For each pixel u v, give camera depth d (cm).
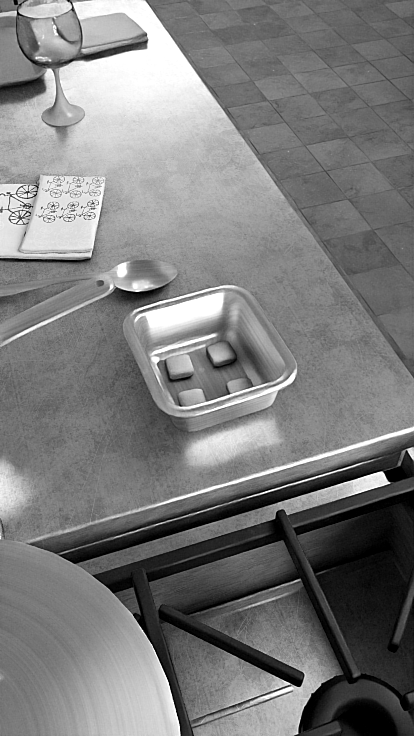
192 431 78.3
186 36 360.6
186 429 76.5
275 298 92.8
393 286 231.0
